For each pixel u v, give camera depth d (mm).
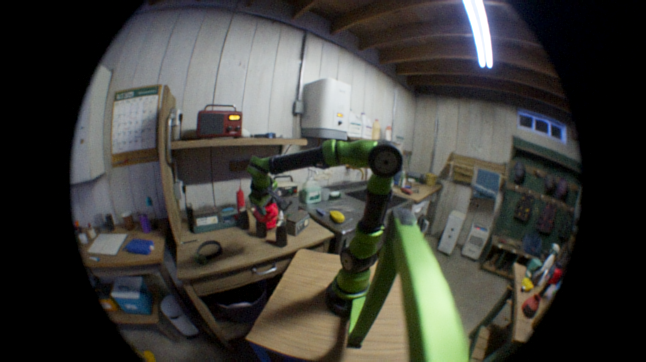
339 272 499
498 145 1585
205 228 796
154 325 536
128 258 362
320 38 1175
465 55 956
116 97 362
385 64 1800
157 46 448
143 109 545
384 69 1765
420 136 2588
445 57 1131
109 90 299
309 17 1037
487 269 1474
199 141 676
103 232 364
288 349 330
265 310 462
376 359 300
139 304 414
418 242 155
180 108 726
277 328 400
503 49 606
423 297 87
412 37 1008
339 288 497
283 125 1222
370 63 1629
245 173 1127
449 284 1455
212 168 965
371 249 441
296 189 1144
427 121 2445
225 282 624
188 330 642
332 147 359
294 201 1160
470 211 2025
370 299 254
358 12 928
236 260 653
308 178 1314
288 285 599
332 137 1204
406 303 101
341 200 1488
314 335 392
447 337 52
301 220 943
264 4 774
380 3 766
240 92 950
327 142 370
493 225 1706
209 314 605
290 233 920
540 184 1034
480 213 1891
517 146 1206
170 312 577
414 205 1646
